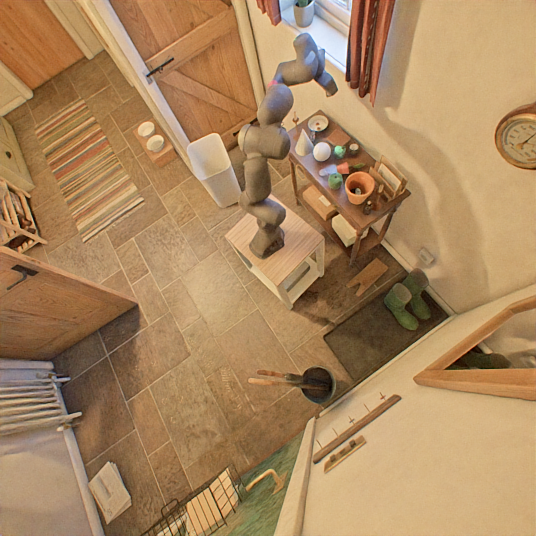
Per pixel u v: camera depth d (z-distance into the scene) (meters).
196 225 2.723
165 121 2.294
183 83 2.152
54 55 3.733
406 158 1.520
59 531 1.810
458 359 0.912
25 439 1.963
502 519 0.309
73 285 1.933
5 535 1.571
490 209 1.253
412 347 1.994
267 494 1.074
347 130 1.837
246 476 1.825
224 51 2.163
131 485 2.097
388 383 1.443
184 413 2.193
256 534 0.771
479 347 0.877
